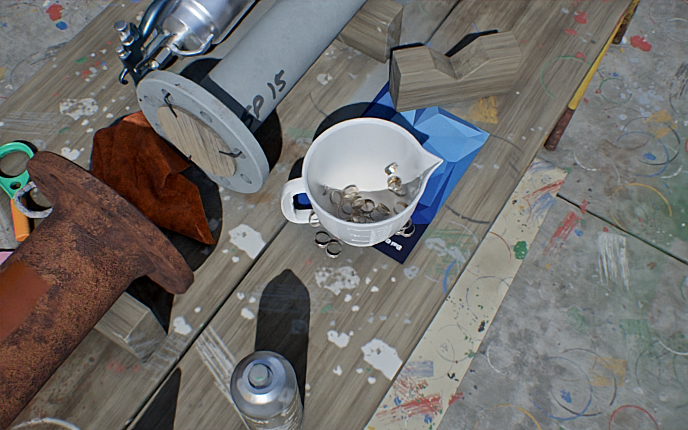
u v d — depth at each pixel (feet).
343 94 3.358
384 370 2.743
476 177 3.143
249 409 2.179
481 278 5.605
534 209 5.891
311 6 2.963
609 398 5.170
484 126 3.270
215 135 2.651
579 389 5.201
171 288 2.670
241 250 2.981
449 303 5.509
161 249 2.330
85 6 6.966
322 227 3.030
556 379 5.236
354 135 2.883
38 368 2.289
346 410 2.672
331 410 2.672
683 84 6.495
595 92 6.447
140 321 2.533
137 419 2.659
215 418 2.659
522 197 5.944
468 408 5.140
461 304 5.504
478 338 5.380
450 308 5.489
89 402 2.689
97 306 2.407
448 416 5.114
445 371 5.263
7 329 2.221
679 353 5.325
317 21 2.967
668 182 6.005
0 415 2.230
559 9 3.602
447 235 3.011
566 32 3.531
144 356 2.718
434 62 3.094
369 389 2.709
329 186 3.006
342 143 2.904
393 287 2.902
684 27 6.813
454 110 3.312
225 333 2.813
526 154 3.200
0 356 2.202
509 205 5.909
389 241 2.992
